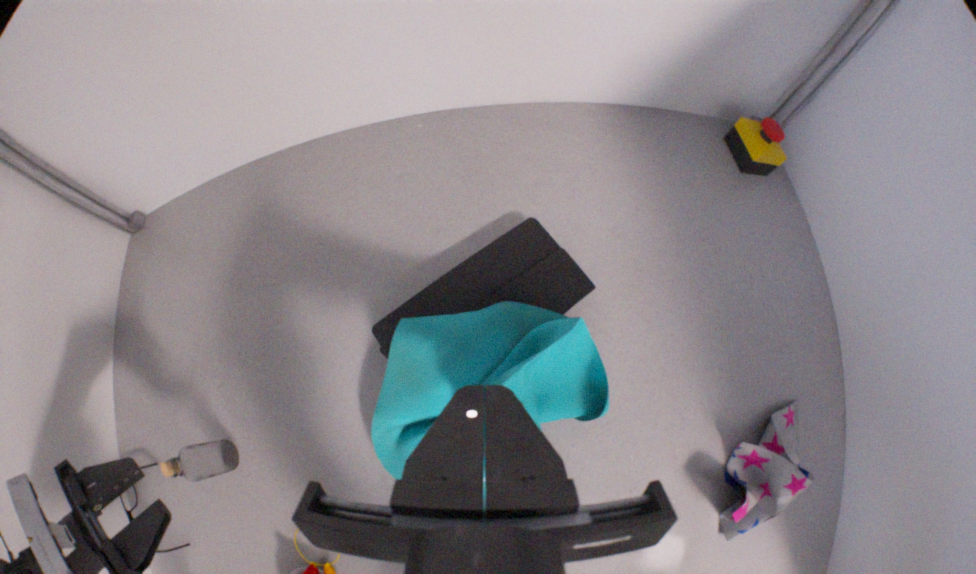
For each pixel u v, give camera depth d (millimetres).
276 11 155
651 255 305
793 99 256
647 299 295
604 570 235
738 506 203
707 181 328
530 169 326
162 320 289
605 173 326
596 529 88
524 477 108
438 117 345
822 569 195
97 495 82
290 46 199
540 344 258
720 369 278
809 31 147
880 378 197
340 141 340
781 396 269
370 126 344
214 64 174
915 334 140
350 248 307
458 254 304
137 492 227
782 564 213
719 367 279
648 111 353
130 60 99
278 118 286
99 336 247
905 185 128
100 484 91
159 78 145
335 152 336
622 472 259
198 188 335
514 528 79
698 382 276
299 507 89
